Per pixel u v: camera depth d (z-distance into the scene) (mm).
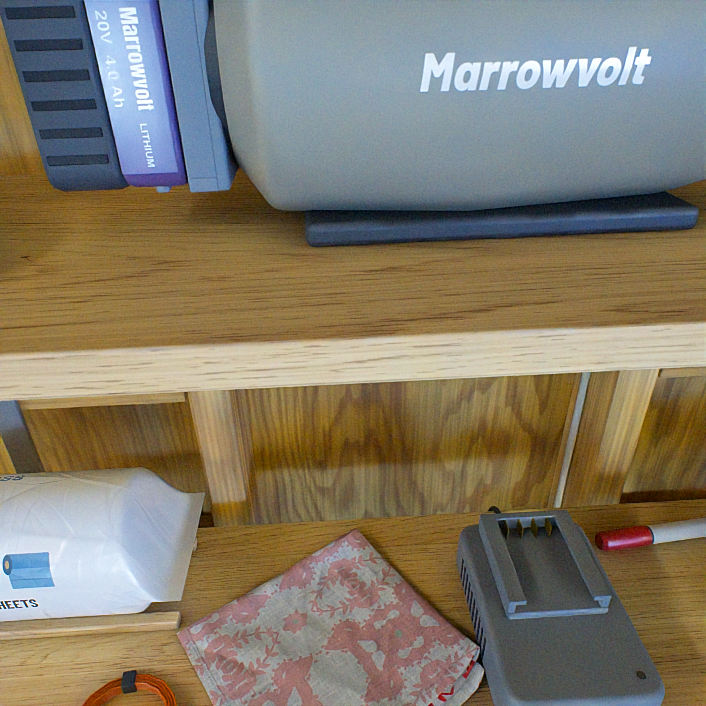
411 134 225
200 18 224
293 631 465
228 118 239
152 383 198
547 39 208
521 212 271
